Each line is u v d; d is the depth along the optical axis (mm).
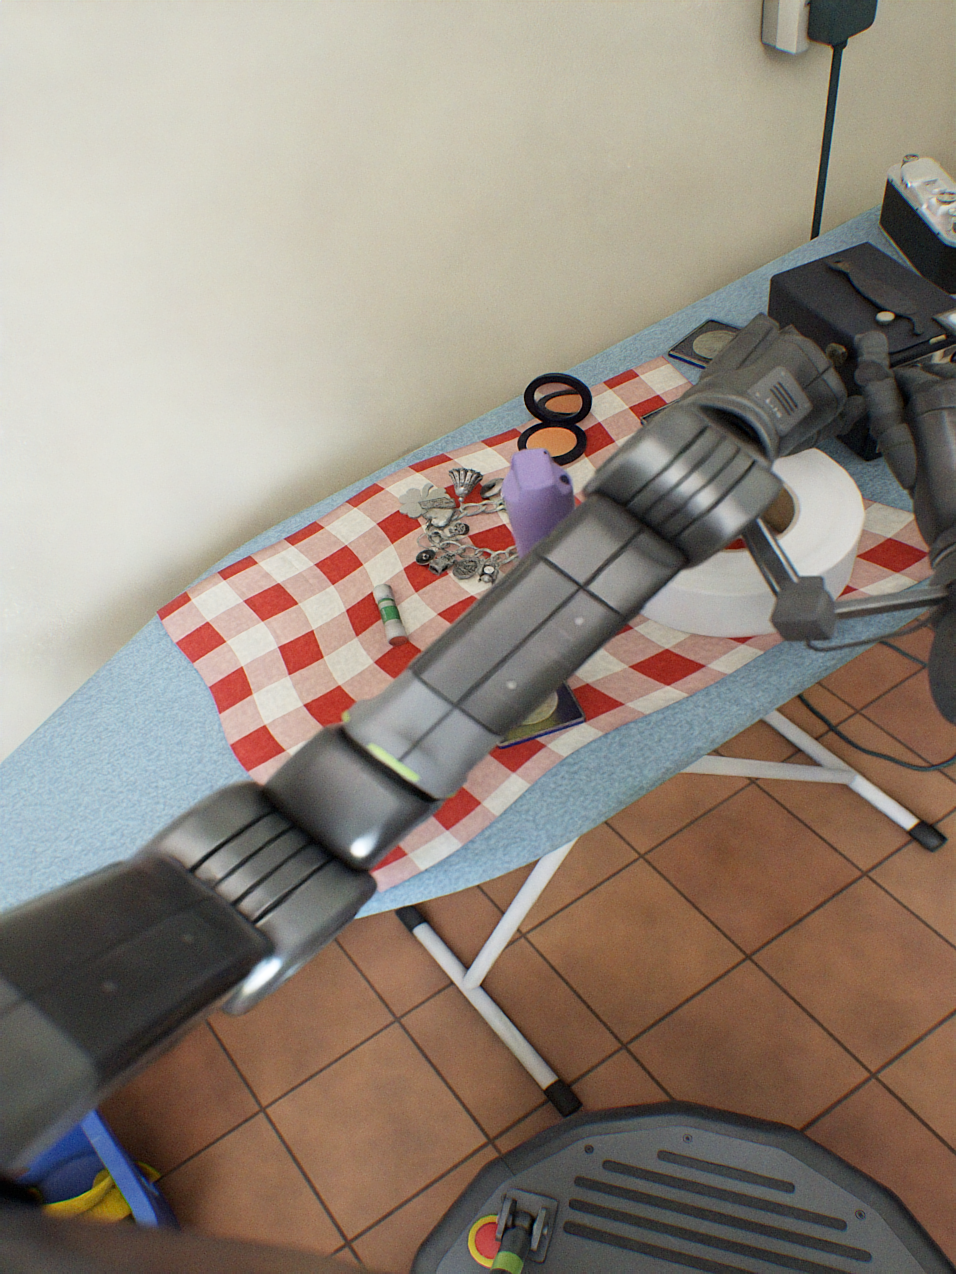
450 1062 1344
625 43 761
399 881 603
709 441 490
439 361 880
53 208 624
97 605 861
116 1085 355
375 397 869
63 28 562
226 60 619
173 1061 1400
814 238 961
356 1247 1232
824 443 765
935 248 822
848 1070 1266
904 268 718
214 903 440
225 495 854
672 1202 997
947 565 535
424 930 1435
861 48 894
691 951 1382
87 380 715
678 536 498
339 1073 1357
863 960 1341
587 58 753
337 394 844
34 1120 292
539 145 783
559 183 818
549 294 895
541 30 717
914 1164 1196
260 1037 1401
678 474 484
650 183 870
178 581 892
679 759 631
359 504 799
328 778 494
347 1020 1397
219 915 430
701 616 655
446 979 1410
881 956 1341
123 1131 1355
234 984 407
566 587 493
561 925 1431
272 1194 1281
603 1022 1344
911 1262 940
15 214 615
